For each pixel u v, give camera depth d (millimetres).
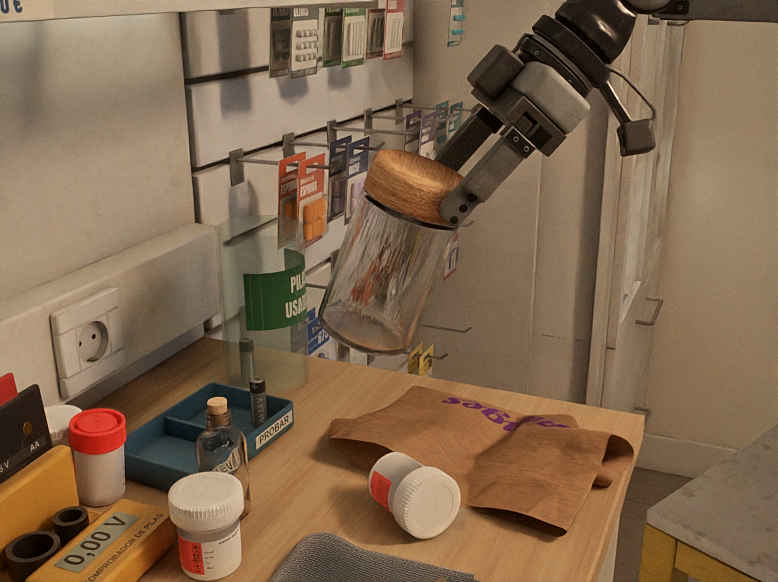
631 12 634
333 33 1073
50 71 771
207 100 988
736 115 2084
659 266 2200
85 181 831
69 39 787
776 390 2251
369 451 775
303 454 789
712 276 2226
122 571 594
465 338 1669
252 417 827
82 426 693
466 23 1478
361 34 1074
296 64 965
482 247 1596
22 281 774
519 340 1625
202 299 963
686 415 2370
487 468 742
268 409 848
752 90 2053
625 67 1444
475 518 694
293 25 942
